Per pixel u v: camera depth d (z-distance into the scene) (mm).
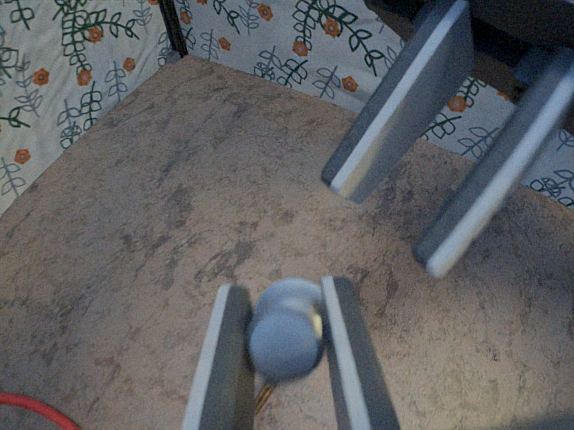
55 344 352
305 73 512
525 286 359
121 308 373
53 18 394
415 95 87
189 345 349
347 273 383
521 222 403
